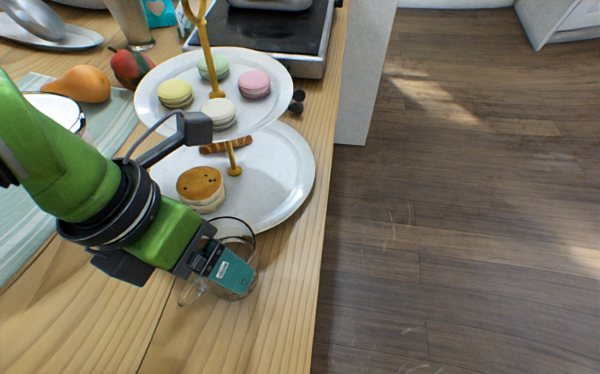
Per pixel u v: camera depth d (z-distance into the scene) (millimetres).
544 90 1925
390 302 1170
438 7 2579
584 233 1354
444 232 1347
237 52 483
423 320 1133
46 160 185
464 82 1990
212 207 489
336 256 1279
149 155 257
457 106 1850
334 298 1178
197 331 399
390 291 1194
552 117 1782
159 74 450
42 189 196
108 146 592
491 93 1921
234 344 390
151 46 800
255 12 782
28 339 402
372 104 1460
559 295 1200
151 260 239
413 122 1768
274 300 422
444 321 1132
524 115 1797
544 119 1774
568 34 2180
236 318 408
